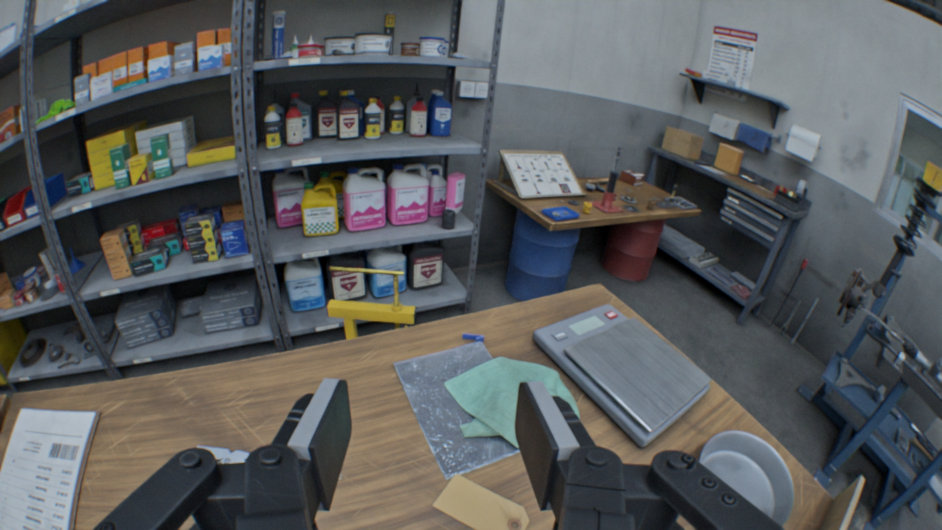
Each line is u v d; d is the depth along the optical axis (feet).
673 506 0.195
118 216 4.136
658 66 7.550
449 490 1.081
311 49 3.564
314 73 4.793
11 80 1.556
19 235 2.845
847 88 4.303
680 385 1.421
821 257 5.924
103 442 0.850
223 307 4.885
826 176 5.452
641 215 6.415
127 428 0.955
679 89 8.247
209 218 4.053
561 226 5.612
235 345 4.858
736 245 8.109
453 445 1.241
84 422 0.862
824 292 5.932
